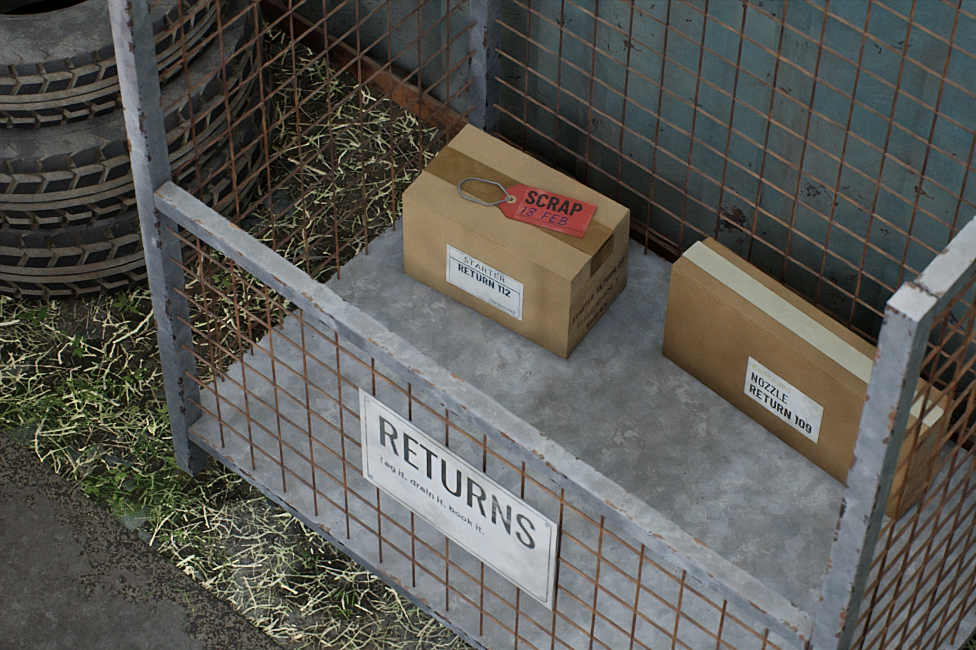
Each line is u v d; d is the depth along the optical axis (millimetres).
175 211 2544
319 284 2479
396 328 2986
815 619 2194
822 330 2774
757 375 2840
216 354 3084
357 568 2889
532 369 2949
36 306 3129
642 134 3036
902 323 1839
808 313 2790
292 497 2830
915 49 2645
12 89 2842
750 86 2891
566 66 3114
